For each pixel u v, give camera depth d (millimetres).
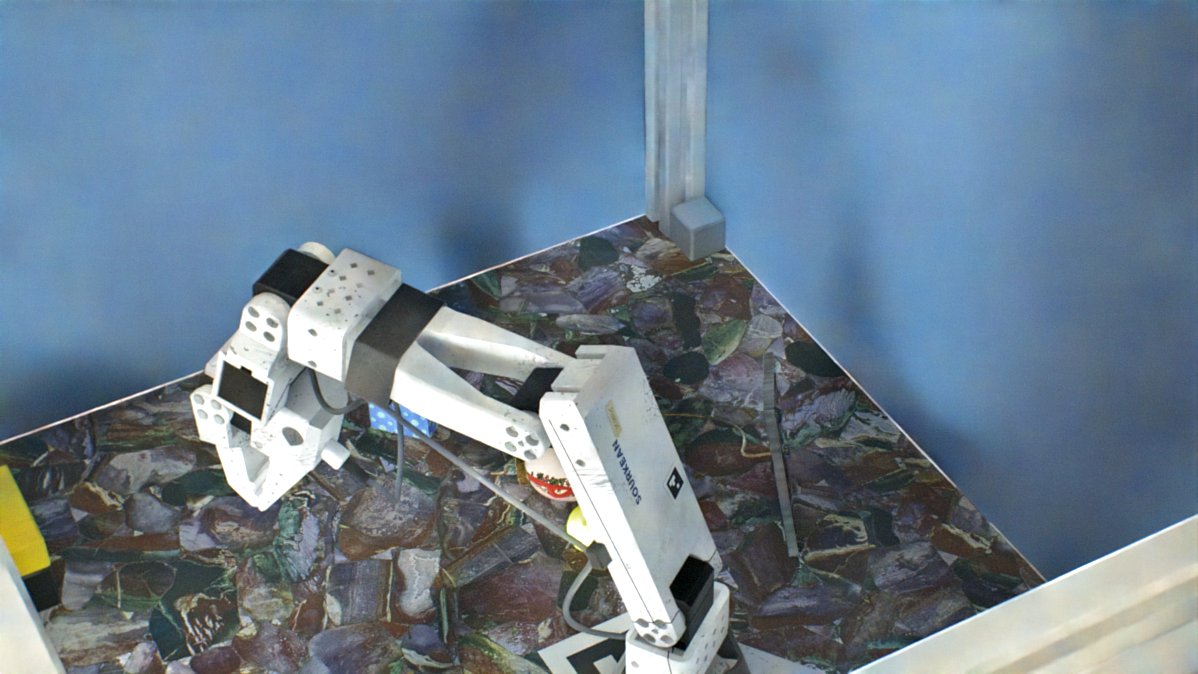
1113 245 1053
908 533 1250
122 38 1190
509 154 1380
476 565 1236
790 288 1382
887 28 1170
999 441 1214
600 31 1357
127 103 1216
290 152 1293
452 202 1380
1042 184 1090
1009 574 1226
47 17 1160
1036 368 1153
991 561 1233
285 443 1064
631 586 1000
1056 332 1124
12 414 1307
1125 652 364
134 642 1197
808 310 1370
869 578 1225
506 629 1200
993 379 1197
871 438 1309
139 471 1297
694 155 1420
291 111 1275
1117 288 1063
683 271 1428
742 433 1253
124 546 1251
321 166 1311
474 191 1384
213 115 1250
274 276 1006
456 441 1312
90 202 1244
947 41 1122
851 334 1329
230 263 1321
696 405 1333
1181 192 992
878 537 1248
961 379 1228
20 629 371
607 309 1401
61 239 1249
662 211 1444
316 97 1278
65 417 1329
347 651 1190
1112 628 374
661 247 1447
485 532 1255
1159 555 380
